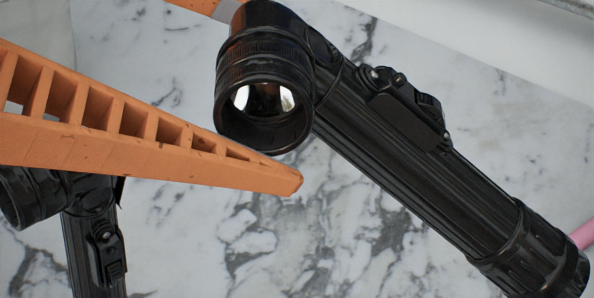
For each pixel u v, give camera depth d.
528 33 0.868
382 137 0.447
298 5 0.880
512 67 0.848
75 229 0.616
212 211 0.768
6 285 0.733
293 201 0.773
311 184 0.782
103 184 0.601
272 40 0.416
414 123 0.448
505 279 0.480
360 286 0.735
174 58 0.848
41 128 0.381
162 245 0.752
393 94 0.444
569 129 0.811
